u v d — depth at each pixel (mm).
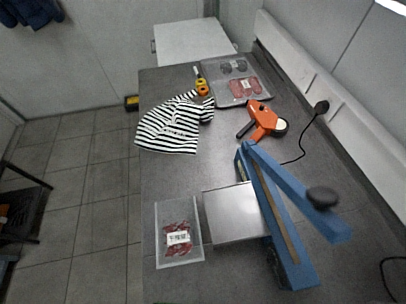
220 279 500
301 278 425
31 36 1522
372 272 491
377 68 468
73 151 1861
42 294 1220
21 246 1391
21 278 1276
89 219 1476
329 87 565
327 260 511
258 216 503
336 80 587
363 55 496
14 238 1220
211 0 1618
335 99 551
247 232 482
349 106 523
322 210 309
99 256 1327
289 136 751
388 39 433
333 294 470
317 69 624
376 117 493
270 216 503
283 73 868
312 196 300
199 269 515
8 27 1350
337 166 625
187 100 786
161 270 518
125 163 1751
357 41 504
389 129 468
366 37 480
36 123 2110
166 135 737
